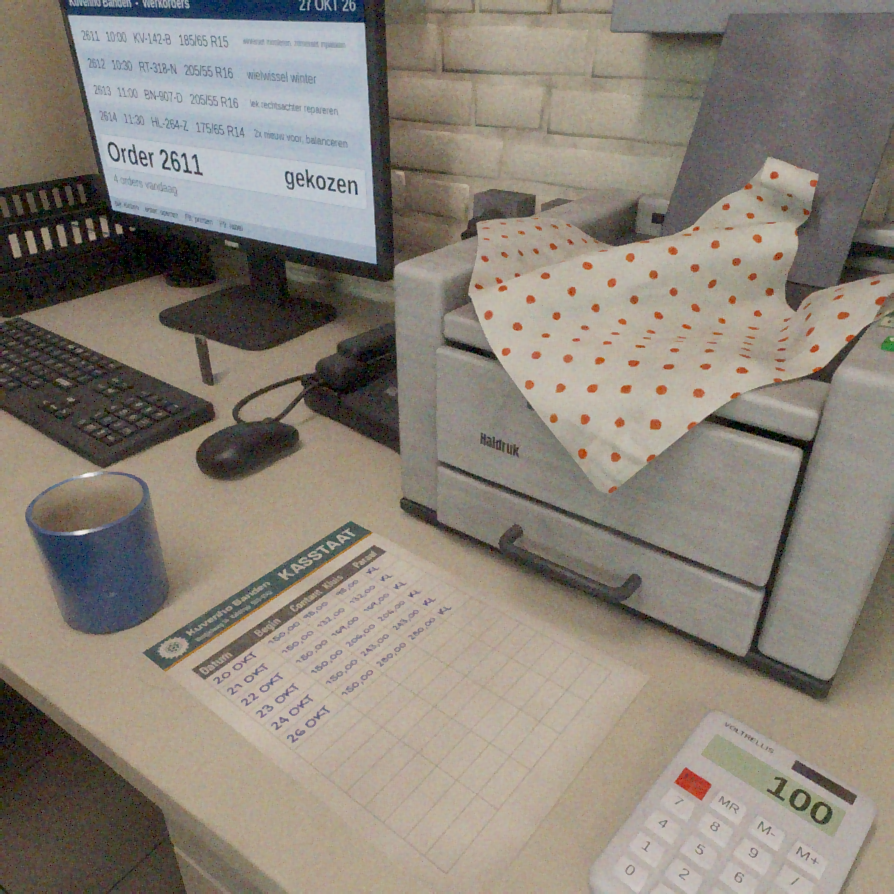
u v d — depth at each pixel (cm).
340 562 63.6
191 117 100.4
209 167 102.6
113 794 127.8
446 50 97.3
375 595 60.0
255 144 96.4
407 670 53.2
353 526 68.0
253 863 41.6
